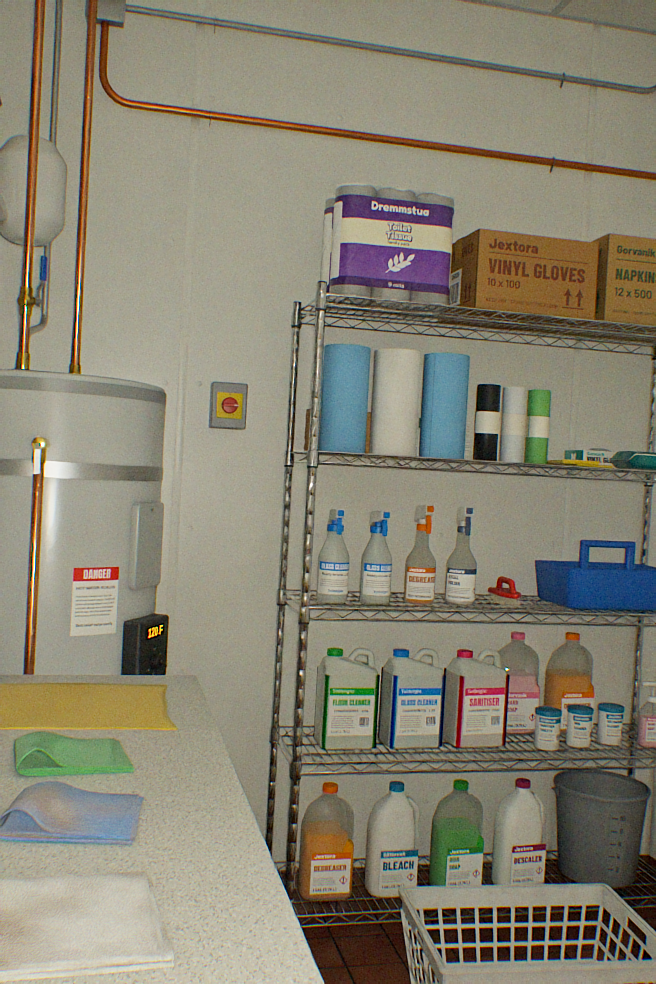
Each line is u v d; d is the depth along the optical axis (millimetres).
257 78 2740
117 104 2654
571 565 2953
